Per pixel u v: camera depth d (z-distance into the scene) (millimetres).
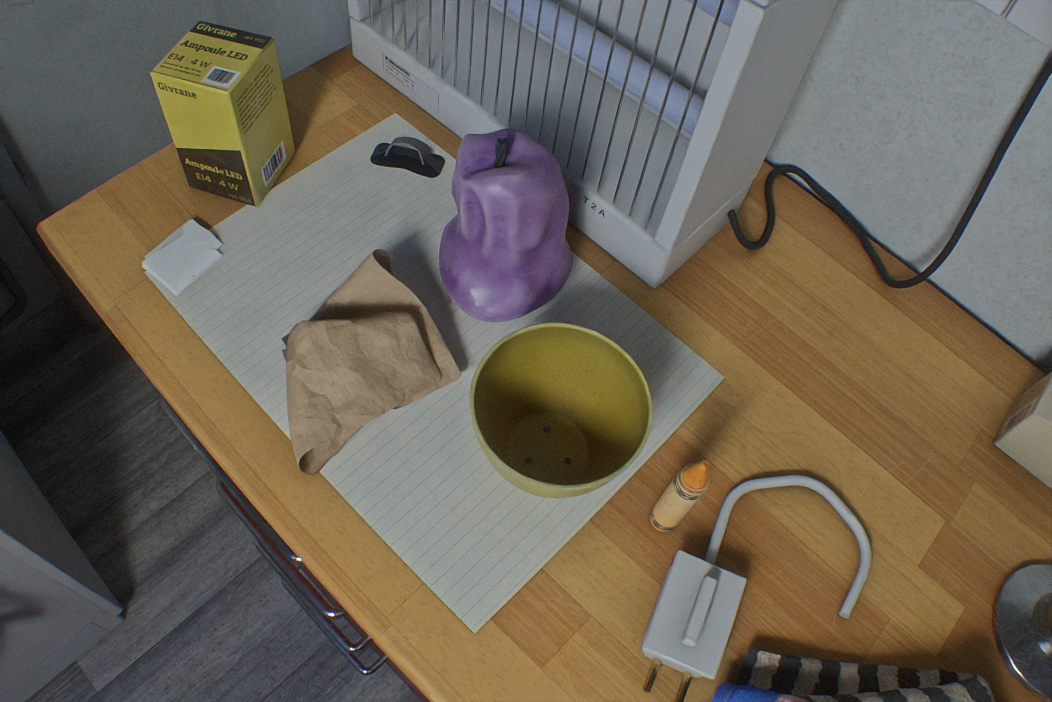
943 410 531
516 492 475
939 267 595
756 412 518
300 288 539
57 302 1457
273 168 575
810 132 612
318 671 1223
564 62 622
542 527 464
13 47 1072
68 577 1000
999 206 525
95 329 1507
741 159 507
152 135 1388
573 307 549
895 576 464
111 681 1177
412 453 482
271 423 485
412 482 472
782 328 556
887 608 452
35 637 1033
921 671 423
